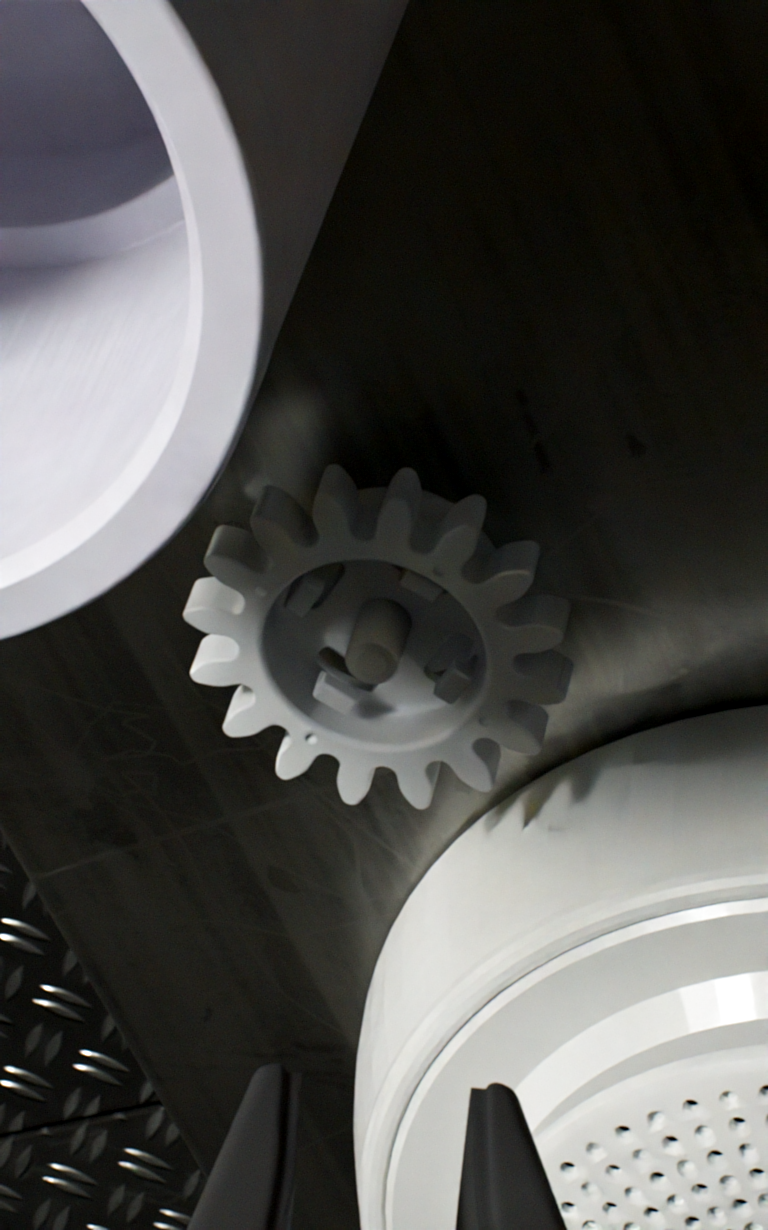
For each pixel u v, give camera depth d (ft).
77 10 0.992
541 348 1.061
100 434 0.869
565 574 1.108
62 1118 5.534
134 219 0.962
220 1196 0.730
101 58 0.999
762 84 0.998
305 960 1.223
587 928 1.094
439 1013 1.129
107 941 1.235
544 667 1.069
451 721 1.086
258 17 0.785
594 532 1.096
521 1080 1.133
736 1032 1.091
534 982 1.108
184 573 1.135
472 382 1.073
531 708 1.085
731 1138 1.076
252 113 0.770
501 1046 1.126
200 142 0.761
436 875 1.174
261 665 1.081
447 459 1.091
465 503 1.047
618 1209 1.101
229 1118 1.274
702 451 1.072
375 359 1.074
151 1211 5.619
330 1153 1.275
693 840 1.088
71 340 0.933
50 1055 5.459
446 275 1.052
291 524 1.054
